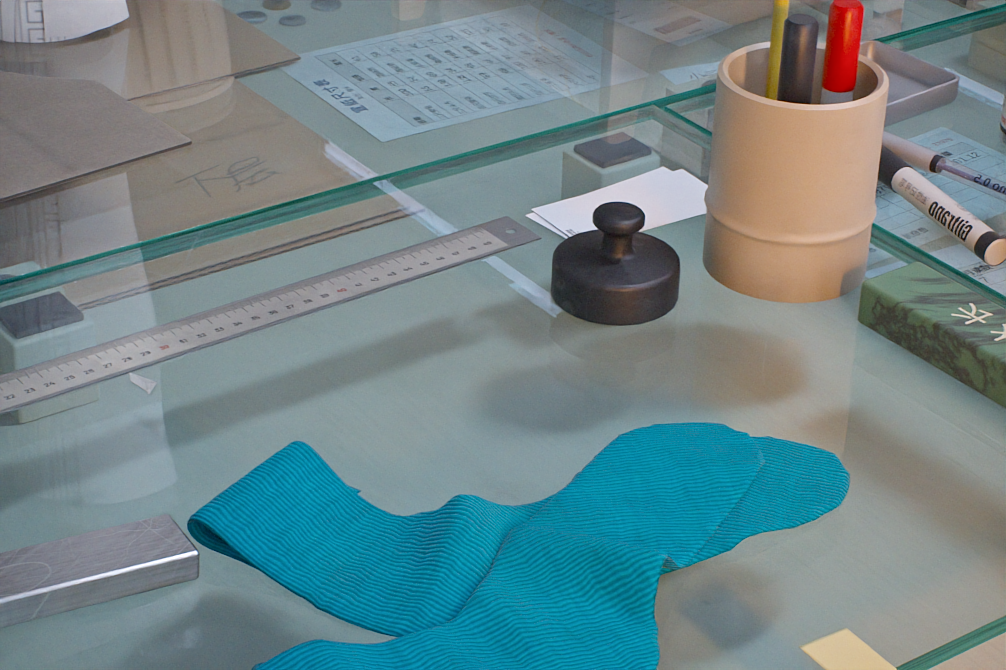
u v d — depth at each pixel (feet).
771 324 4.030
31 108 4.234
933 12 4.914
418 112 4.772
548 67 4.509
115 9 4.604
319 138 4.267
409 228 4.313
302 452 3.157
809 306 3.753
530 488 3.553
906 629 3.264
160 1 5.228
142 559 2.938
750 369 3.891
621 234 3.595
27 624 3.215
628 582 2.934
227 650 3.177
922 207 3.957
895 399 3.818
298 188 4.406
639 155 4.257
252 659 3.161
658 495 3.157
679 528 3.086
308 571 2.992
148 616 3.239
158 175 4.036
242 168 4.475
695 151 4.264
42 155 4.063
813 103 3.790
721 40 5.170
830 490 3.199
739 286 3.712
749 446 3.276
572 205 3.967
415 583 2.962
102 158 4.060
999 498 3.566
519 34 4.654
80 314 3.661
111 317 3.984
